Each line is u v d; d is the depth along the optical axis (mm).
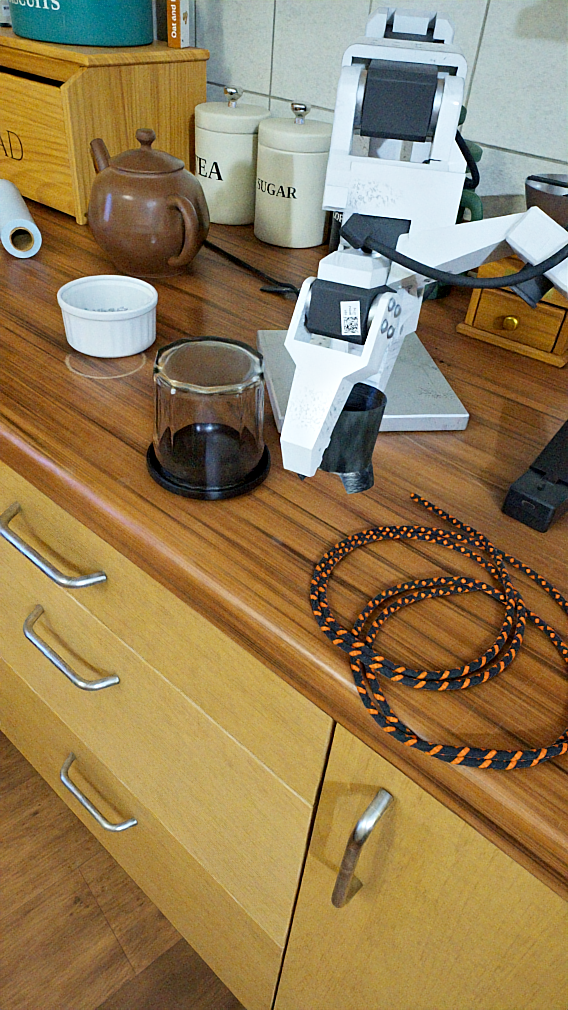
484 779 323
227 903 732
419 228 298
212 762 585
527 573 430
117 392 574
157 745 660
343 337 309
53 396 562
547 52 701
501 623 399
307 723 445
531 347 673
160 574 447
